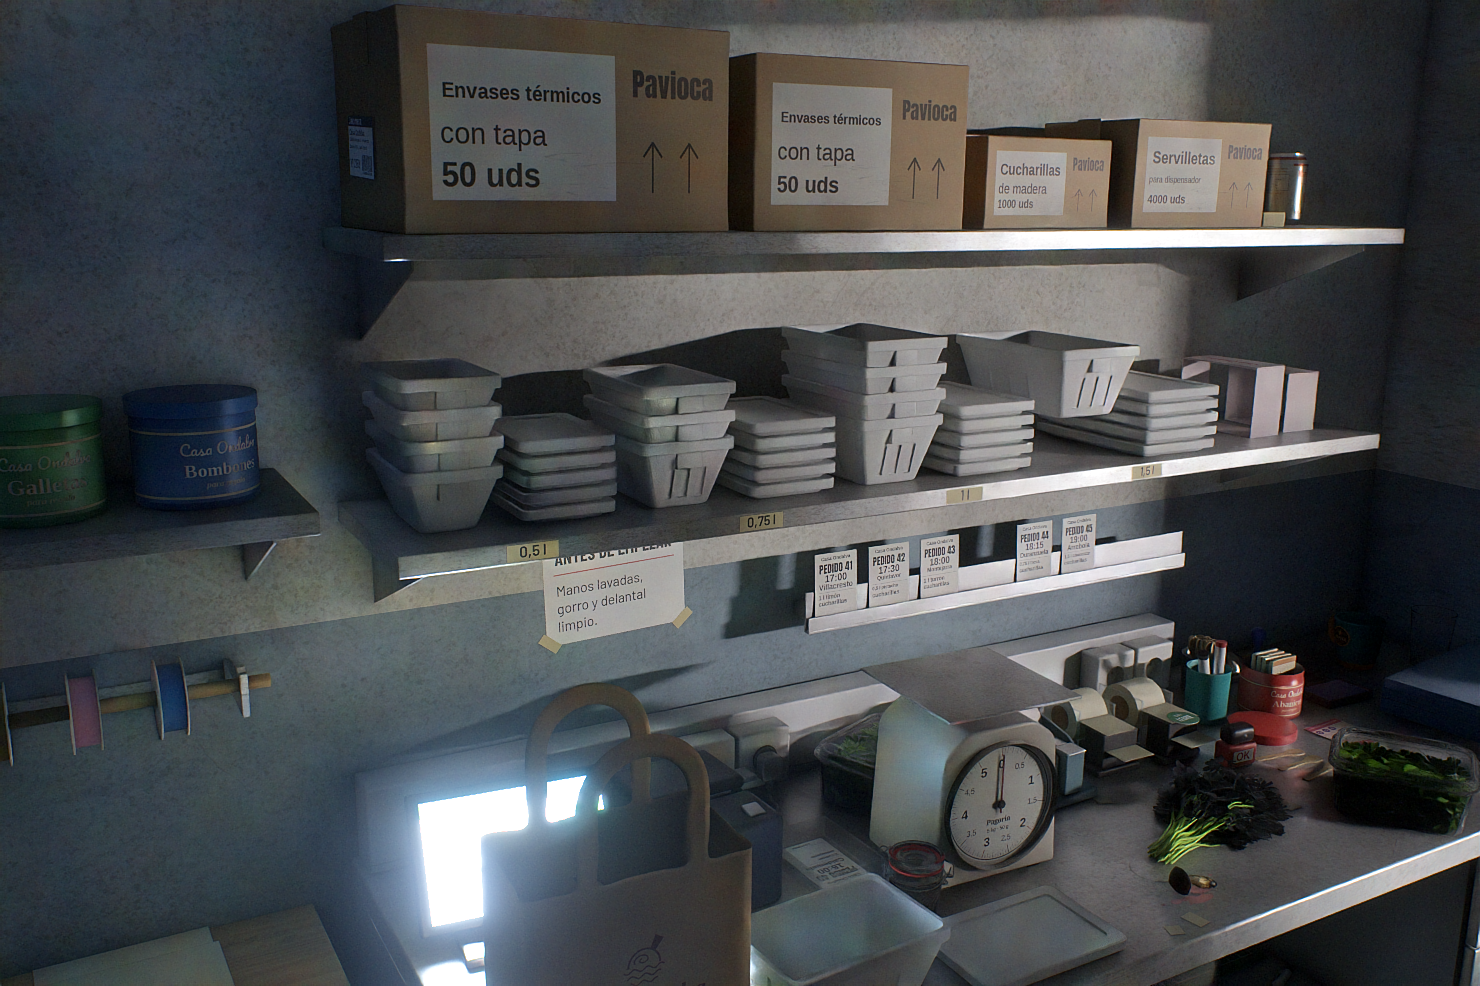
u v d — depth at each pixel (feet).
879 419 5.536
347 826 5.569
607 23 4.544
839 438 5.687
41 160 4.532
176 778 5.177
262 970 5.049
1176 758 6.599
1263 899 5.332
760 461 5.302
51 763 4.938
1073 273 6.953
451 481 4.722
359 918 5.548
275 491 4.720
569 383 5.664
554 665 5.901
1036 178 5.767
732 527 5.144
